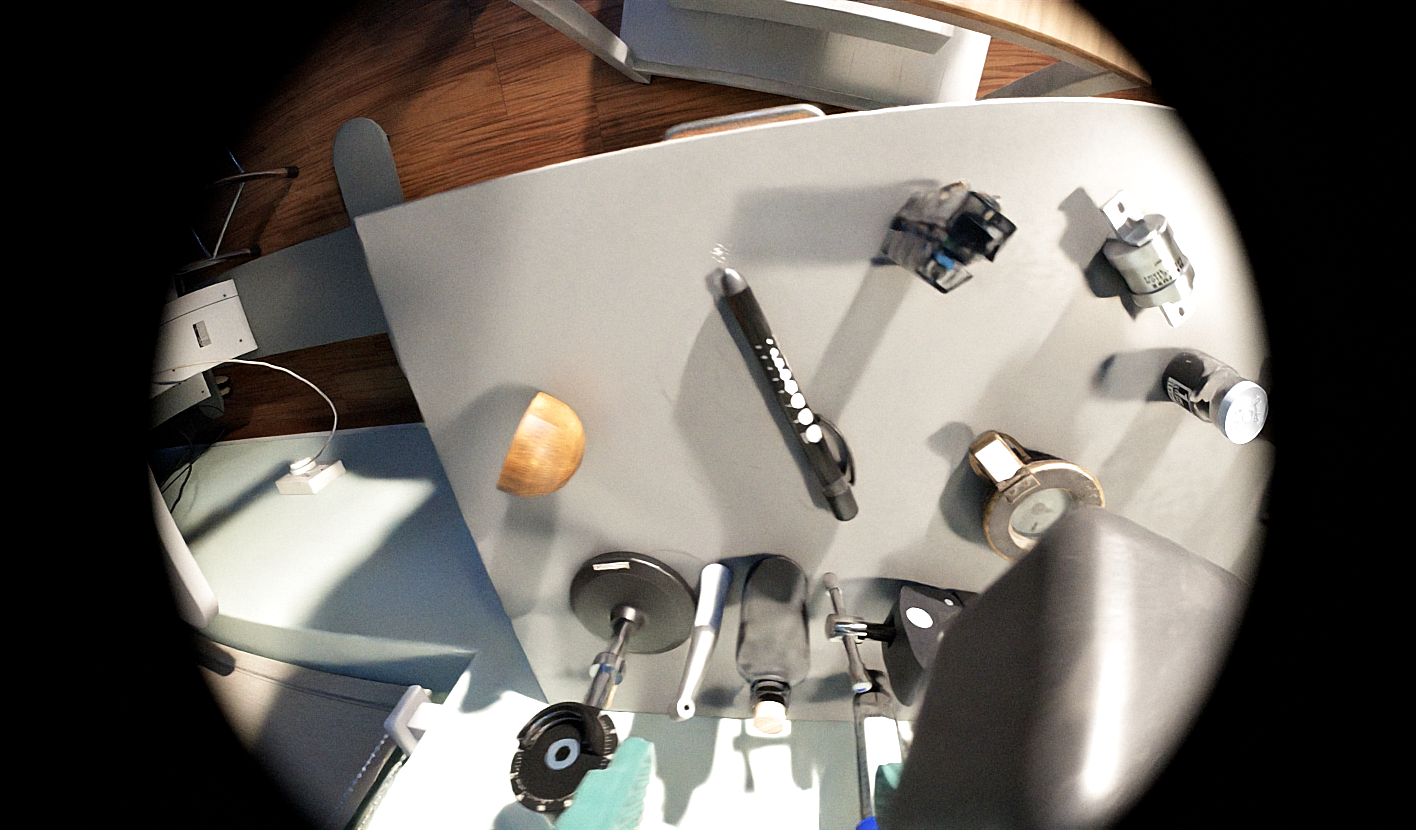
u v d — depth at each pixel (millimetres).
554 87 892
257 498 907
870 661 331
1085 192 192
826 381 248
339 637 523
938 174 200
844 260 222
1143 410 228
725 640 341
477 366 275
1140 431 233
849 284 226
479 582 584
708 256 230
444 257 249
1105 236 198
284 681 536
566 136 930
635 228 230
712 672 359
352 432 1186
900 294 225
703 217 223
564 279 245
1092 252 202
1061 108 180
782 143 205
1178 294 178
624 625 311
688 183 217
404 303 264
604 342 257
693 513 297
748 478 281
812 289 230
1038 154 190
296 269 1025
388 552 669
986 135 190
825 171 207
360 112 952
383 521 753
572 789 210
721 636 340
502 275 249
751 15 669
